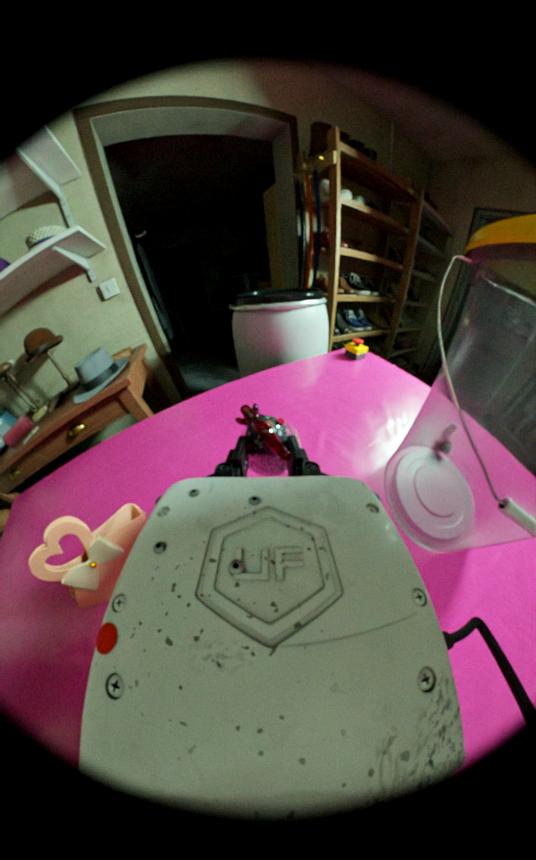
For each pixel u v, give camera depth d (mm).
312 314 569
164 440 431
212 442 409
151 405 1086
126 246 402
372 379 530
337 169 241
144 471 369
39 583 152
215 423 452
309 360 643
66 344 531
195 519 53
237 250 2729
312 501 61
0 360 297
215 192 1074
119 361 604
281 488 68
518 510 57
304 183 381
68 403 456
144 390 989
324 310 617
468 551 172
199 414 485
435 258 835
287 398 491
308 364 621
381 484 296
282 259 907
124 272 490
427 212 428
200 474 353
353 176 340
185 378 2151
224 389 557
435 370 1831
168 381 1042
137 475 362
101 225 272
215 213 1698
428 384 1643
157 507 58
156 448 415
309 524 52
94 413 495
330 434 390
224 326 3405
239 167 666
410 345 1530
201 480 72
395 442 355
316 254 643
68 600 152
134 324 699
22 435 371
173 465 374
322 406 456
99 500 318
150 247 1935
